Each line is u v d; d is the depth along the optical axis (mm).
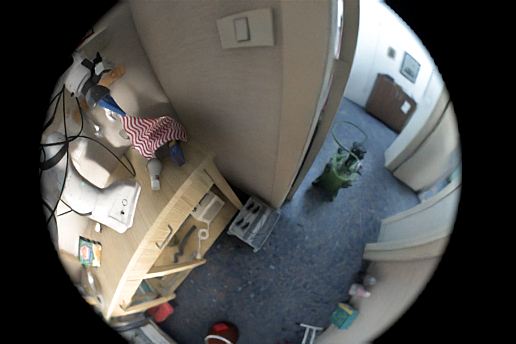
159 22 131
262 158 480
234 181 1109
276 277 756
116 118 349
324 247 823
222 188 577
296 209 1045
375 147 1256
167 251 799
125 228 247
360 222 850
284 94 206
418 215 287
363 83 1446
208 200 796
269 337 375
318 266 744
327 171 878
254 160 535
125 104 362
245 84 249
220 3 86
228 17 111
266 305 614
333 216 949
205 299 661
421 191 620
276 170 459
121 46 153
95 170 310
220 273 812
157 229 306
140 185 337
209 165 424
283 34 110
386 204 844
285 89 196
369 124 1511
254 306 618
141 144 339
